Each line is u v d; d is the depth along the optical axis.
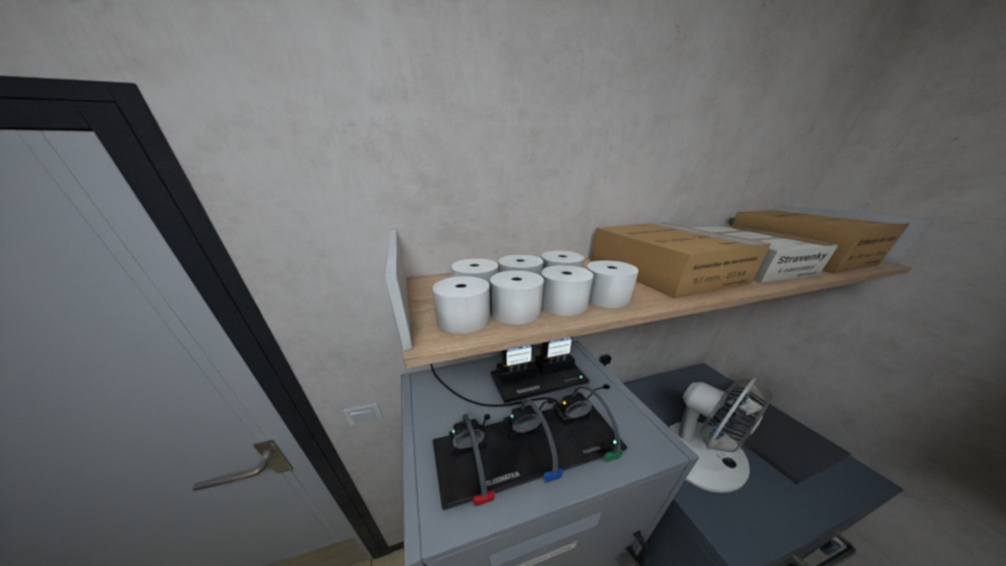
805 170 0.825
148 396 0.583
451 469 0.496
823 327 0.924
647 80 0.568
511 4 0.449
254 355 0.601
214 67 0.389
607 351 0.970
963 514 0.730
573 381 0.697
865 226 0.586
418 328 0.422
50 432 0.561
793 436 0.810
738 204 0.812
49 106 0.360
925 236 0.711
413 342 0.388
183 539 0.812
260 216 0.489
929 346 0.734
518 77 0.501
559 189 0.627
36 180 0.392
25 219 0.407
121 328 0.509
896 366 0.793
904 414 0.794
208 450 0.690
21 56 0.340
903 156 0.721
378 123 0.474
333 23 0.402
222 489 0.764
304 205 0.500
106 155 0.400
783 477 0.723
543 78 0.513
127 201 0.430
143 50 0.364
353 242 0.554
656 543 0.768
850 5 0.618
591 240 0.721
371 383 0.737
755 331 1.117
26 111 0.357
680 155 0.676
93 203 0.420
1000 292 0.632
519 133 0.546
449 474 0.488
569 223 0.677
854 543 0.945
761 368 1.120
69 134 0.380
